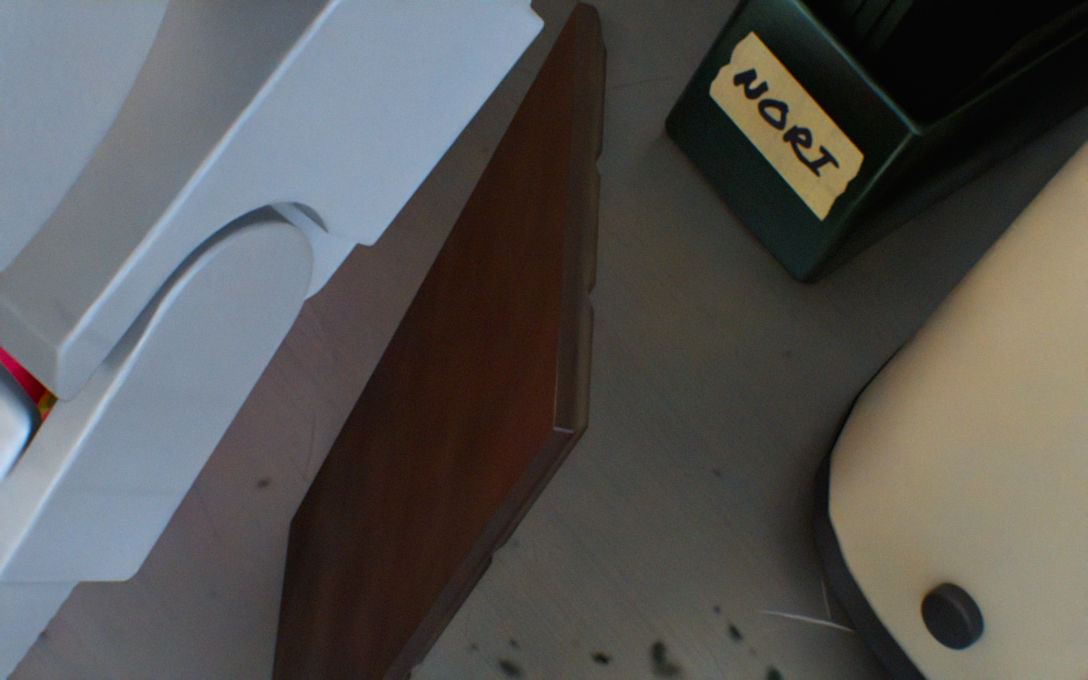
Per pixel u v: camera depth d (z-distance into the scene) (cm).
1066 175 49.0
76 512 16.3
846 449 54.9
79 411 15.9
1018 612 50.8
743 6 57.1
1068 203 47.7
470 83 16.8
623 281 58.5
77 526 16.4
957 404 50.5
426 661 52.2
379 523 44.3
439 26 16.1
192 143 15.2
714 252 59.7
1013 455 49.3
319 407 54.4
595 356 57.2
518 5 16.6
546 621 53.5
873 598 54.1
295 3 15.2
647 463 56.3
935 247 61.9
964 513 50.9
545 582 54.0
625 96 61.2
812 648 55.2
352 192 16.5
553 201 37.6
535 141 39.5
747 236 60.3
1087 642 49.8
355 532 46.1
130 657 50.2
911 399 52.3
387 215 17.0
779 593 55.6
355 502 46.7
